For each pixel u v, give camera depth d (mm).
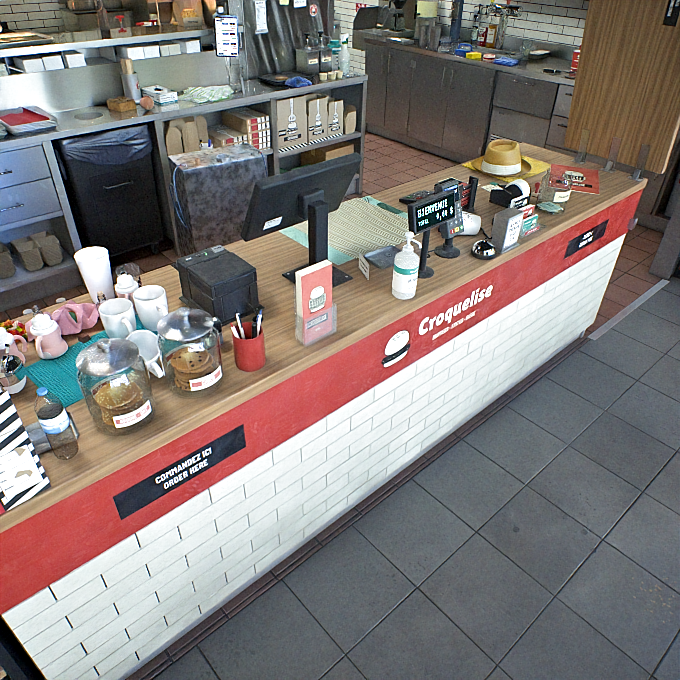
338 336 1505
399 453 2101
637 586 1914
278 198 1539
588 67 2411
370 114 5776
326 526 2068
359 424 1794
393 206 2199
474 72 4697
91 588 1304
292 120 3840
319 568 1943
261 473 1553
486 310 2025
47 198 2992
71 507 1145
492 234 1911
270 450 1534
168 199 3470
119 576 1350
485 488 2233
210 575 1619
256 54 3814
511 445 2420
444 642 1752
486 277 1905
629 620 1819
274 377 1381
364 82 4090
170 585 1509
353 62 6586
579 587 1906
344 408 1687
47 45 2977
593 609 1846
